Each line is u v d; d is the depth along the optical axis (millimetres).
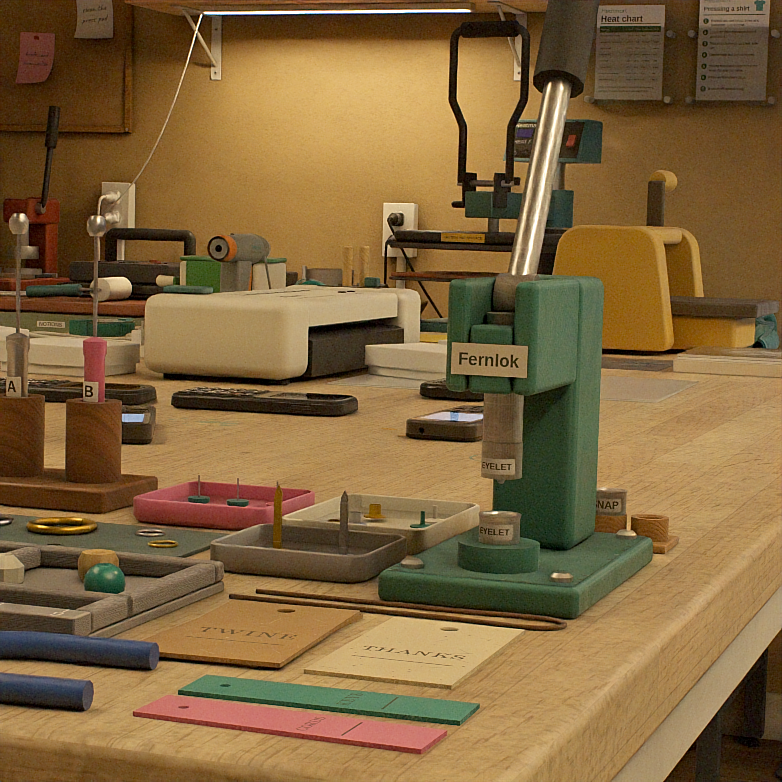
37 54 4396
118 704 575
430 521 909
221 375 1664
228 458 1157
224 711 565
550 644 673
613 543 815
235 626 674
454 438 1274
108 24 4326
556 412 788
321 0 3897
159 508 903
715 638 795
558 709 584
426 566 749
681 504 1019
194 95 4280
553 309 741
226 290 2161
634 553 803
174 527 900
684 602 755
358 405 1503
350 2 3915
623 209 3972
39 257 4325
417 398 1574
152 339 1677
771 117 3856
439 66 4082
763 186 3872
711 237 3915
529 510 795
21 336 969
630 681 642
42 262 4323
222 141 4265
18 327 972
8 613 647
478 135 4065
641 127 3946
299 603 727
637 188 3959
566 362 765
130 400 1447
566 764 564
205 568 736
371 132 4145
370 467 1134
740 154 3882
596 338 810
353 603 735
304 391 1609
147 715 561
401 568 744
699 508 1007
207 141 4278
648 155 3946
